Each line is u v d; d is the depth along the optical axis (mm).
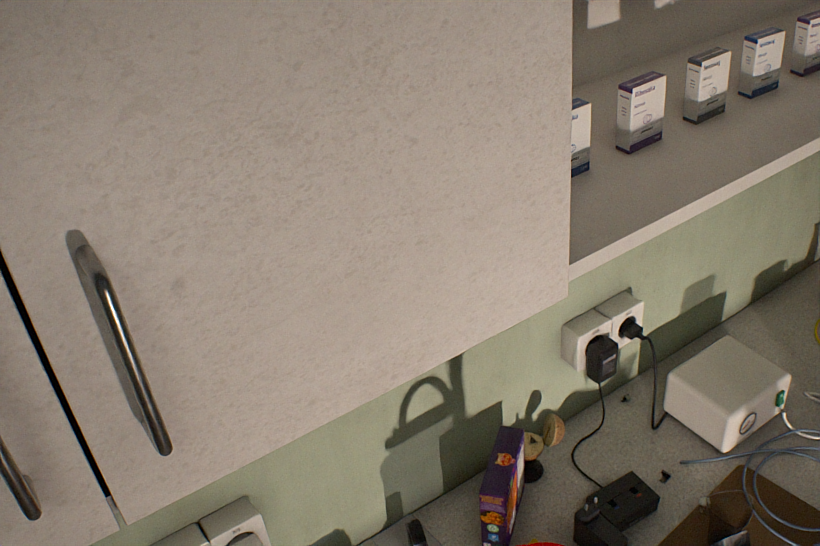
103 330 465
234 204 477
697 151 859
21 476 436
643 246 1280
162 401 512
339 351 579
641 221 758
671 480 1252
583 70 1014
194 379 518
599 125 927
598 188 813
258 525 1016
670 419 1355
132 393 496
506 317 666
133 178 434
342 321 567
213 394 532
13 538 493
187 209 461
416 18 488
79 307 450
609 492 1204
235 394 543
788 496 1197
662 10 1046
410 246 571
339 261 541
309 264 528
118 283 457
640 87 826
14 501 481
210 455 555
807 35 967
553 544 970
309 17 448
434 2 490
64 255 431
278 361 551
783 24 1162
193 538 986
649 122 861
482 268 623
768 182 1415
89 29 385
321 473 1098
